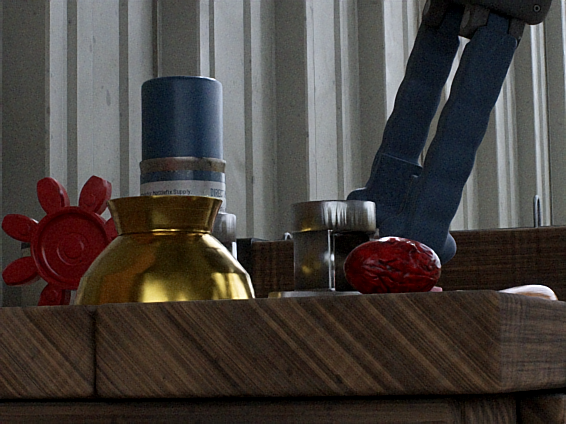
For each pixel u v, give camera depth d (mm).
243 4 1829
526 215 3035
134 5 1560
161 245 722
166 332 647
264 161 1865
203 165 993
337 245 800
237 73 1804
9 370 676
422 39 914
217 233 816
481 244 1426
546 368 673
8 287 1313
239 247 1504
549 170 3313
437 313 609
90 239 877
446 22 906
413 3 2465
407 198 848
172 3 1627
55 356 669
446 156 832
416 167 920
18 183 1323
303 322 627
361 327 619
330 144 2077
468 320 604
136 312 653
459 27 908
